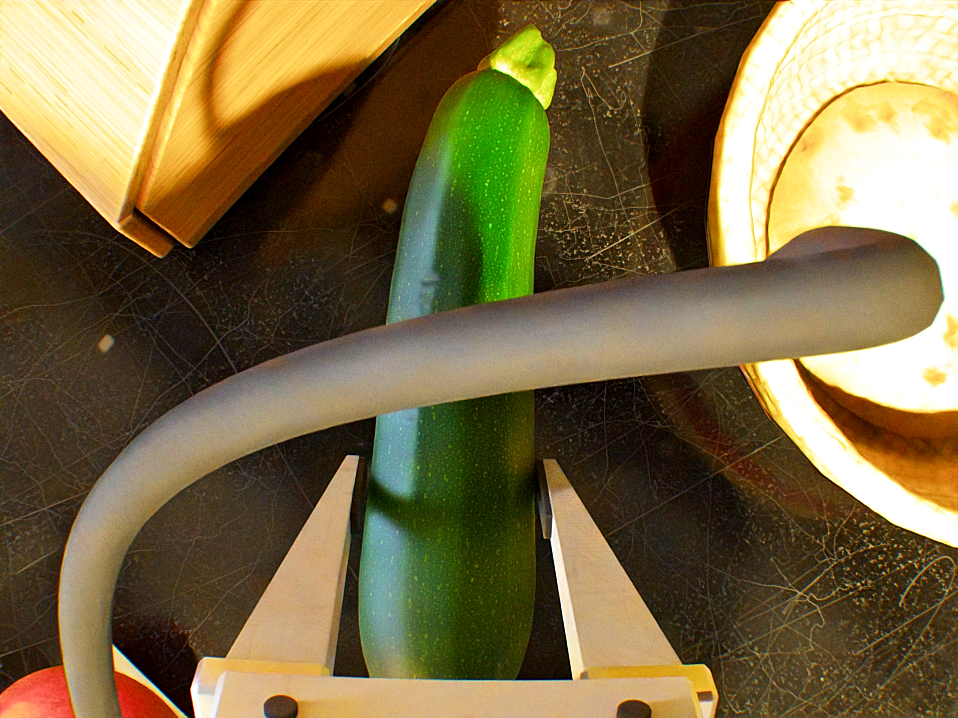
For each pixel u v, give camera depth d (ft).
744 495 1.249
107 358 1.225
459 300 0.907
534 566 0.961
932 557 1.255
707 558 1.241
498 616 0.915
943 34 1.230
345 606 1.216
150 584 1.206
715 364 0.171
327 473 1.228
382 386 0.197
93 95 0.879
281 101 1.089
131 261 1.236
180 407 0.230
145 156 0.908
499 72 0.937
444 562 0.901
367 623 0.934
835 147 1.256
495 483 0.918
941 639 1.247
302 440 1.229
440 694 0.590
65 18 0.841
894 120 1.263
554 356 0.180
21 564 1.199
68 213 1.236
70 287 1.229
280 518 1.221
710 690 0.648
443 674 0.903
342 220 1.252
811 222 1.246
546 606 1.228
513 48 0.939
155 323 1.231
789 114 1.269
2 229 1.230
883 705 1.237
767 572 1.243
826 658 1.238
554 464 0.977
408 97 1.268
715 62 1.291
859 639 1.242
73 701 0.294
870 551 1.251
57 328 1.225
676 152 1.278
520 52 0.947
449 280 0.908
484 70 0.935
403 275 0.933
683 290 0.170
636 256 1.265
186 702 1.197
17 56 0.913
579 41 1.284
